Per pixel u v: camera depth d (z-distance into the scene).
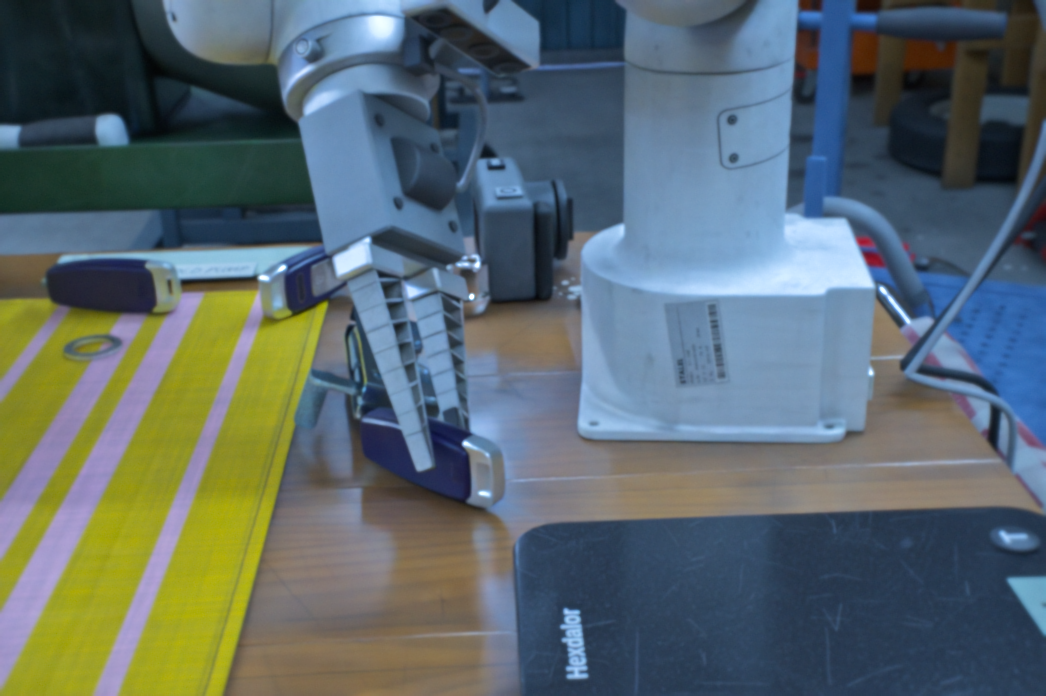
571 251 0.927
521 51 0.657
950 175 3.534
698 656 0.476
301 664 0.510
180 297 0.837
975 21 1.477
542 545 0.546
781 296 0.633
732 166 0.634
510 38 0.648
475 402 0.712
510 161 0.903
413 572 0.564
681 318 0.643
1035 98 3.176
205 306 0.849
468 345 0.783
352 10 0.639
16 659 0.519
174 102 1.225
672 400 0.661
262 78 1.119
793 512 0.599
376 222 0.612
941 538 0.542
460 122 3.575
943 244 3.167
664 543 0.544
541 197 0.868
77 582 0.565
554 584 0.520
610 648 0.482
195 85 1.173
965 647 0.478
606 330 0.672
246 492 0.629
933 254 3.108
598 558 0.536
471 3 0.617
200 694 0.494
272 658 0.514
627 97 0.653
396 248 0.632
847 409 0.663
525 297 0.840
